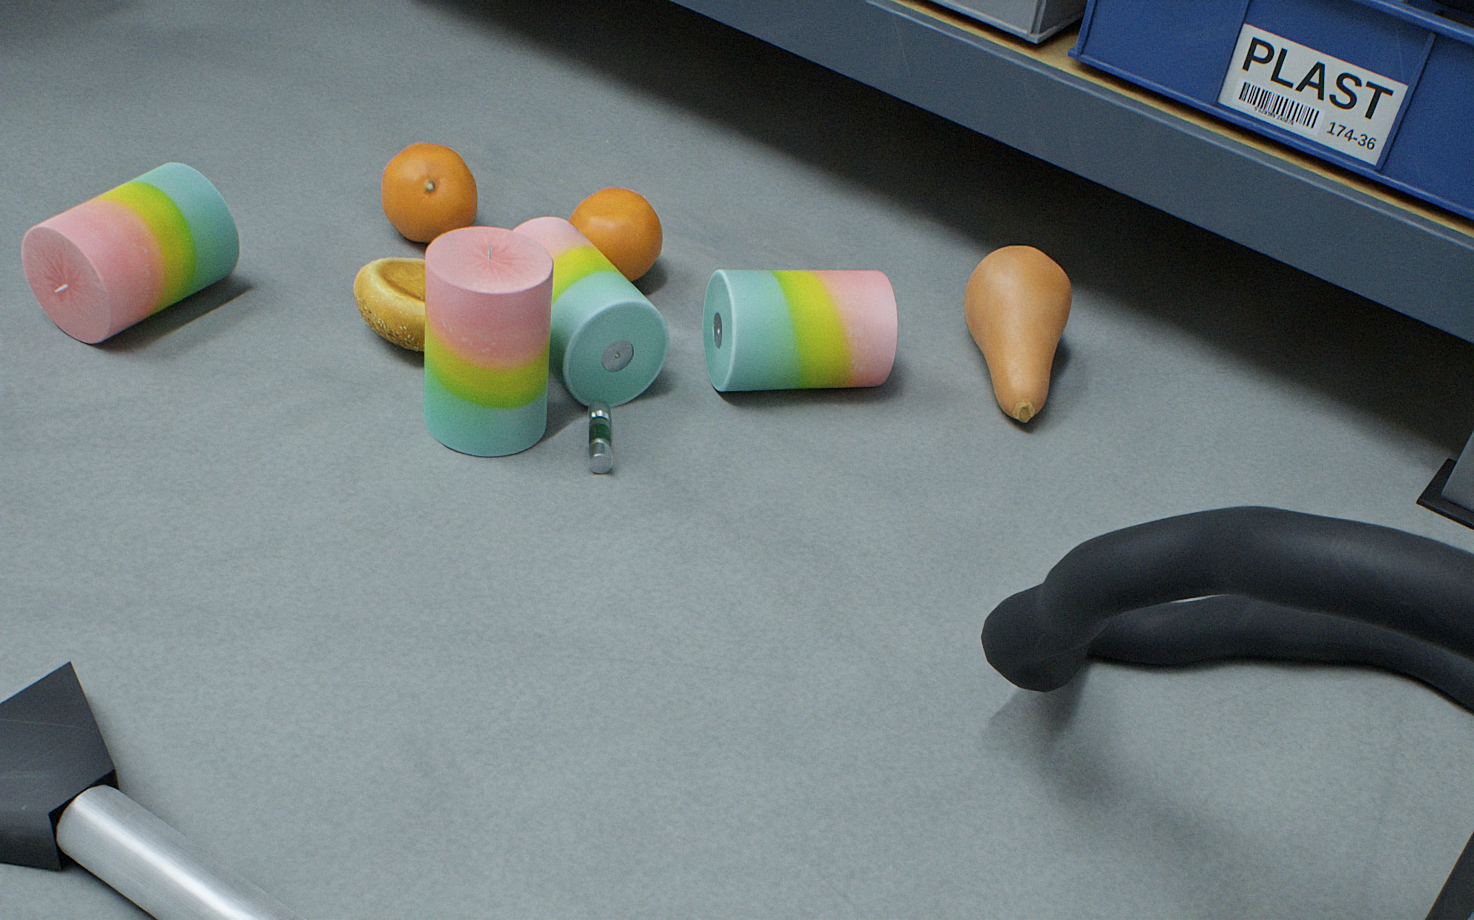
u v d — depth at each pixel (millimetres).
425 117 1215
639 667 853
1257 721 889
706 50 1354
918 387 1062
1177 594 644
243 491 905
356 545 887
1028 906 779
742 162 1234
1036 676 804
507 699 825
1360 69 957
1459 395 1146
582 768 800
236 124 1171
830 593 913
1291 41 970
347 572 872
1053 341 1050
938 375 1075
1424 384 1150
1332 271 1008
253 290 1036
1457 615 554
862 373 1019
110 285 938
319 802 764
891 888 775
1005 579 942
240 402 957
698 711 837
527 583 885
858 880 776
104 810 697
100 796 701
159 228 960
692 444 989
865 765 827
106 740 772
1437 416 1124
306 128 1181
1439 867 833
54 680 764
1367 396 1129
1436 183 968
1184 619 889
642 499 947
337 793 769
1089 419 1064
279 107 1196
